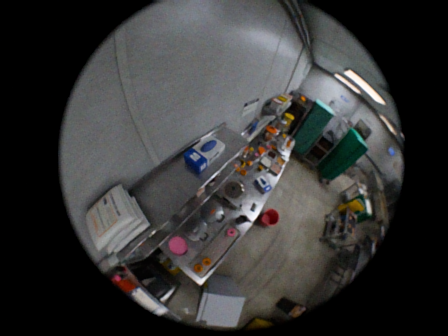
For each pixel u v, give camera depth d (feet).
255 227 6.381
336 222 5.522
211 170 2.116
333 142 8.051
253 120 4.724
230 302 1.926
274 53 2.489
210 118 2.336
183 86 1.340
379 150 9.042
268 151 6.265
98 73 0.387
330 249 5.325
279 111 4.858
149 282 2.573
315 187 9.077
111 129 0.820
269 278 4.273
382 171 9.340
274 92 4.786
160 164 1.851
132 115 0.977
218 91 1.985
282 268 4.700
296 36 2.626
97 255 0.845
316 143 8.813
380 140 8.392
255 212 4.200
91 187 0.766
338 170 7.700
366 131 12.963
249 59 1.965
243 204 4.341
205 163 1.976
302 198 8.163
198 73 1.375
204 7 0.594
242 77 2.248
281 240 5.947
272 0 0.831
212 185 2.886
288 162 10.408
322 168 9.363
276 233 6.240
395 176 6.779
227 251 3.100
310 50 5.486
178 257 2.635
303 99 7.609
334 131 9.144
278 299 3.197
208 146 2.074
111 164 0.991
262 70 2.680
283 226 6.582
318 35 2.505
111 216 0.771
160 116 1.344
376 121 7.969
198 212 3.778
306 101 7.543
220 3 0.626
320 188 9.096
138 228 1.096
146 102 1.047
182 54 0.980
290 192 8.370
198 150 2.036
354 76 3.880
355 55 1.849
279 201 7.755
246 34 1.364
